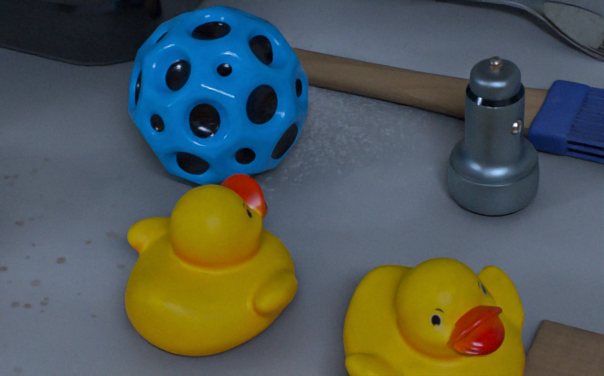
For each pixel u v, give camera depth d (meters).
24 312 0.530
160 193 0.575
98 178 0.584
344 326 0.489
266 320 0.499
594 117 0.578
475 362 0.464
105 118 0.613
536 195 0.560
